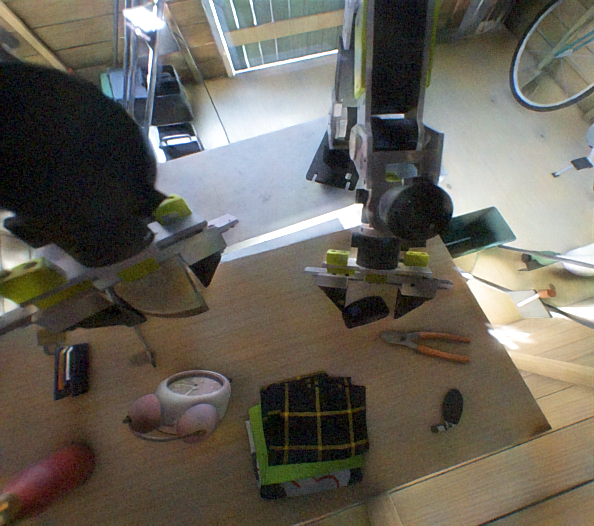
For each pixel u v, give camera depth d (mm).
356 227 561
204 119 1756
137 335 493
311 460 411
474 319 505
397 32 242
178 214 230
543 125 1755
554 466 425
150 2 1372
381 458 437
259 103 1799
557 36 1765
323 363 480
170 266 279
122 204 110
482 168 1651
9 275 158
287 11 1599
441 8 1858
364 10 233
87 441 442
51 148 87
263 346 488
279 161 644
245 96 1817
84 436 444
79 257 178
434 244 550
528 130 1742
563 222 1543
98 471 429
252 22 1601
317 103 1801
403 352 486
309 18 1657
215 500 419
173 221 230
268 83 1854
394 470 432
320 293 518
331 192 618
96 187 101
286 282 524
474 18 1885
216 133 1722
